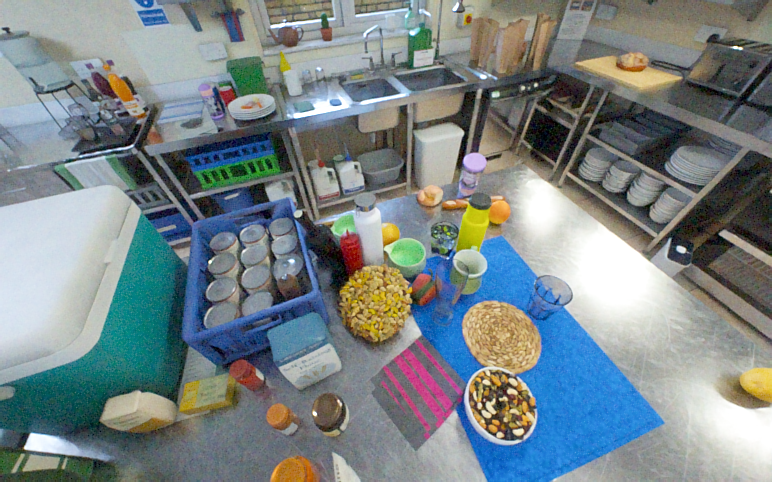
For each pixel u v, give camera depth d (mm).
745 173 1769
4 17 1489
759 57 1518
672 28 2007
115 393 603
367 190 2358
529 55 2225
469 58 2327
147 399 589
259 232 892
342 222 1011
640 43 2195
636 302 808
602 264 900
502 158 2558
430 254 955
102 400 604
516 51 2113
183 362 744
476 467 577
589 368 691
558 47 2430
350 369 715
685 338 734
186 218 1985
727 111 1546
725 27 1778
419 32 2101
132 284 646
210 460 602
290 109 1833
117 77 1663
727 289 1654
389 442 611
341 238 781
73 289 501
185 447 619
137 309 639
